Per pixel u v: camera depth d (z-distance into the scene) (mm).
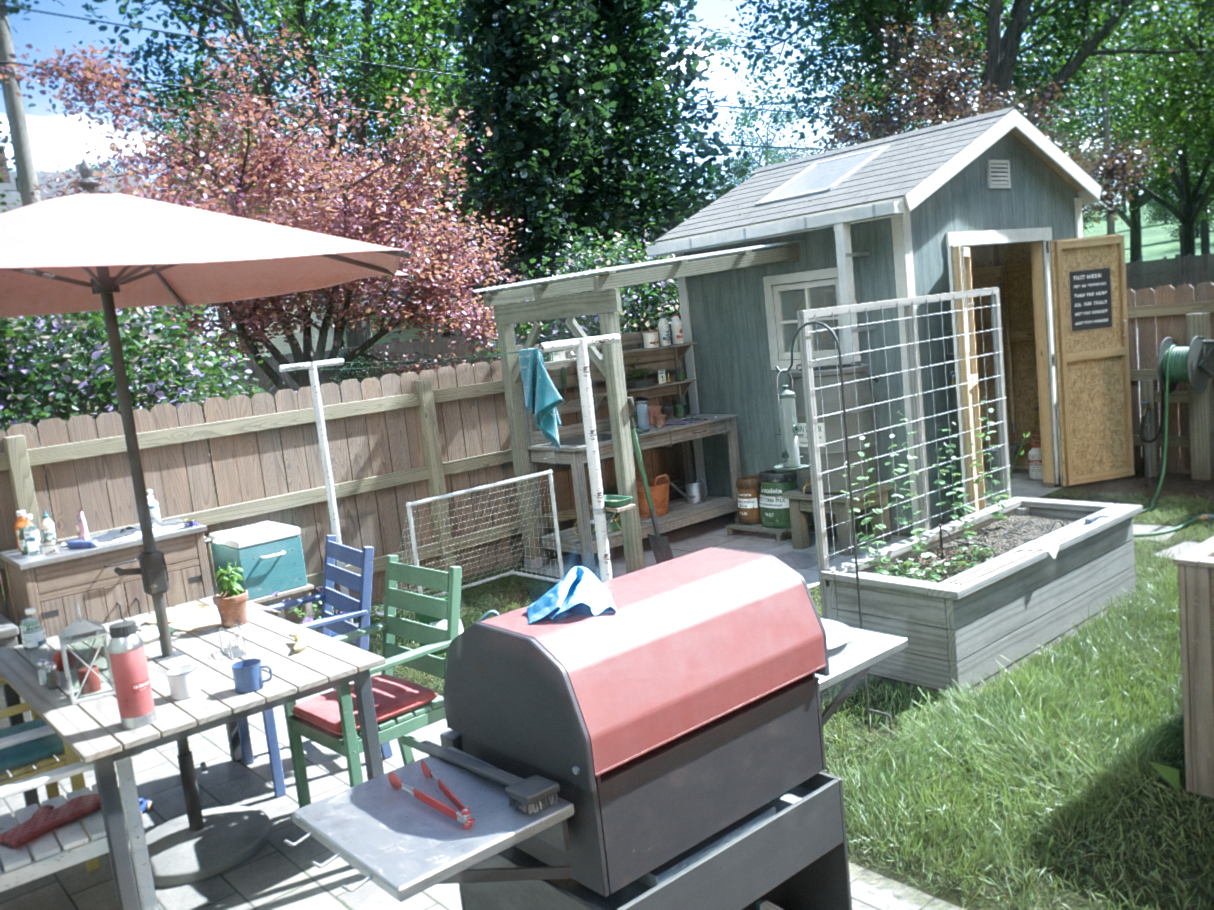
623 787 1800
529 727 1844
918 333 6836
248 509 6208
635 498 6419
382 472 6827
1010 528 5411
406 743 3970
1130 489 7818
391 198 11733
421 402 6929
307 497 6450
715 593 2038
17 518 5232
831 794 2148
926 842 3182
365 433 6738
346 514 6667
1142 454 8383
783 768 2083
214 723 2986
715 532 7860
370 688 3298
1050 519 5535
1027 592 4636
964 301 6593
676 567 2191
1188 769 3299
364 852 1667
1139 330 8240
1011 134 7573
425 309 13247
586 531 6949
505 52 16914
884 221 6777
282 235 3035
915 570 4825
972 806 3324
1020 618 4601
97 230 2839
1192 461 7883
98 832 2904
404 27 23886
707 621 1962
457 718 2044
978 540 5250
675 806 1885
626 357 7878
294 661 3351
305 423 6468
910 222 6707
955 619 4249
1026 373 8806
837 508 6744
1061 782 3463
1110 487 7960
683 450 8307
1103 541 5122
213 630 3834
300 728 3631
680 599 1997
